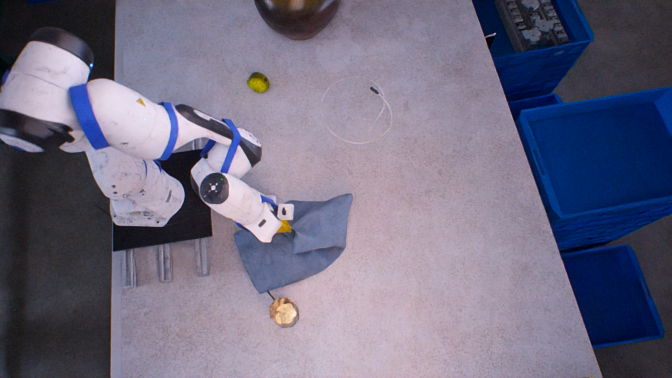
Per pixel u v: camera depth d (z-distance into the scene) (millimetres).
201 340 1300
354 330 1306
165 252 1362
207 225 1385
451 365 1269
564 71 2339
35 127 739
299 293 1345
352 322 1314
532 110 1672
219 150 1047
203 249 1364
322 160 1499
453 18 1705
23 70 743
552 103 2420
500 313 1319
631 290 2146
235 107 1575
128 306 1336
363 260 1378
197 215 1397
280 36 1682
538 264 1369
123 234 1377
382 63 1635
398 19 1705
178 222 1389
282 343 1295
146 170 1129
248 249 1348
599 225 1787
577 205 1630
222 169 1031
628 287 2157
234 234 1388
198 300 1340
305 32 1551
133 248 1365
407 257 1380
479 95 1583
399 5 1729
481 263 1372
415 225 1416
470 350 1283
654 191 1647
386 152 1508
